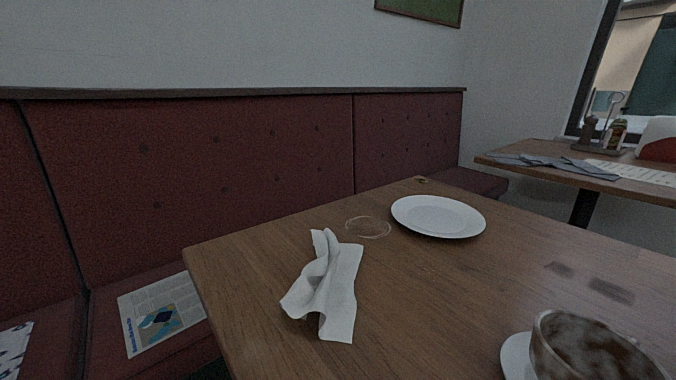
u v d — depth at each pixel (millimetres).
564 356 293
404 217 606
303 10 1085
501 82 1769
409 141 1614
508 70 1725
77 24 718
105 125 747
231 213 1018
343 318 357
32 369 597
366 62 1362
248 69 1014
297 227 576
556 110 1581
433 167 1833
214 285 410
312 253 492
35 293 730
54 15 692
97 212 772
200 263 458
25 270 710
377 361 305
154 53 827
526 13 1600
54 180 709
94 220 771
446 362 306
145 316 714
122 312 726
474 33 1834
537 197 1743
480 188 1615
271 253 489
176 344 642
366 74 1384
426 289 412
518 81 1695
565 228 593
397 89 1439
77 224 751
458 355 314
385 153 1499
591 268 468
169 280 839
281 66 1091
